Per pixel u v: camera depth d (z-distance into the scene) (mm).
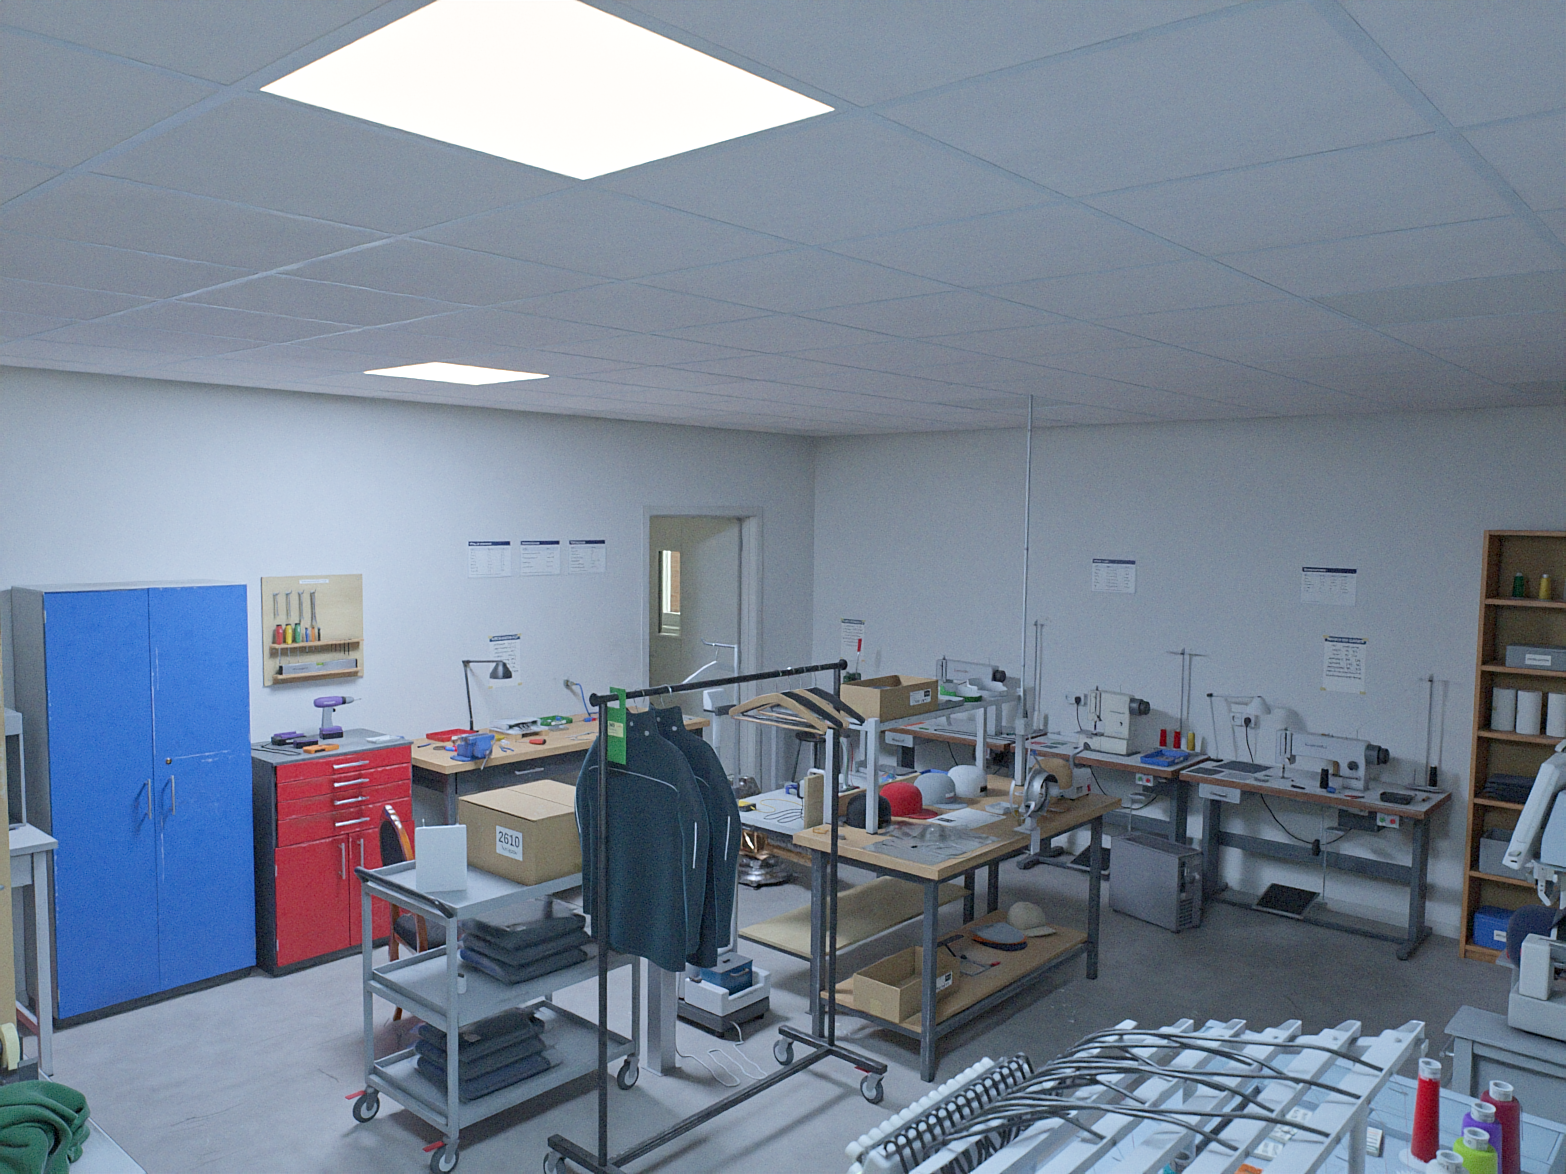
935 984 4432
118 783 4862
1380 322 3347
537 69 1499
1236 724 6704
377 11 1321
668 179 1984
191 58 1473
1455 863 6038
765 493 8338
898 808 5012
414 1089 3957
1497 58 1420
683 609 8731
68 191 2109
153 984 5014
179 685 5020
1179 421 6881
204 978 5174
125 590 4838
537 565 6891
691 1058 4614
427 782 5930
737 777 5015
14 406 4865
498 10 1323
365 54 1457
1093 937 5430
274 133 1765
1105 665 7268
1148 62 1446
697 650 8656
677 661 8802
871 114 1642
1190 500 6861
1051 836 5065
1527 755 5789
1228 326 3440
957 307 3180
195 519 5432
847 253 2534
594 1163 3586
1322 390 5127
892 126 1692
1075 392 5343
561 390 5536
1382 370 4417
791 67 1477
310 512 5843
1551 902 3105
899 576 8270
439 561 6405
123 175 2001
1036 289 2913
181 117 1691
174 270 2808
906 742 7599
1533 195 2017
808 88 1544
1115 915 6327
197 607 5057
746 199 2105
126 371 4953
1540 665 5530
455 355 4314
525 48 1431
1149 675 7082
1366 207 2108
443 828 3962
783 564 8529
